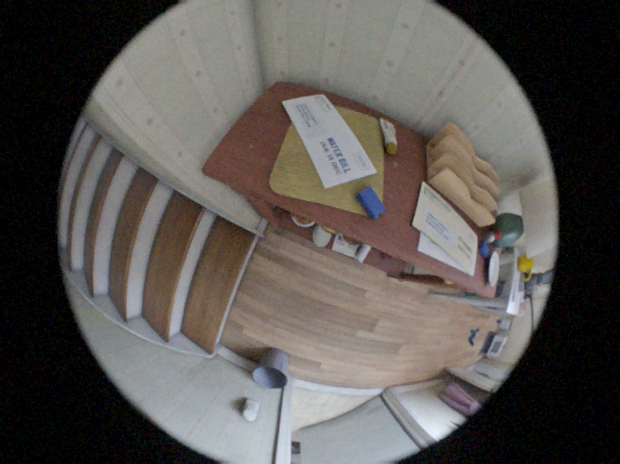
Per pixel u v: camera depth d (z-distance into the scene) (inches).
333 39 6.77
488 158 7.81
